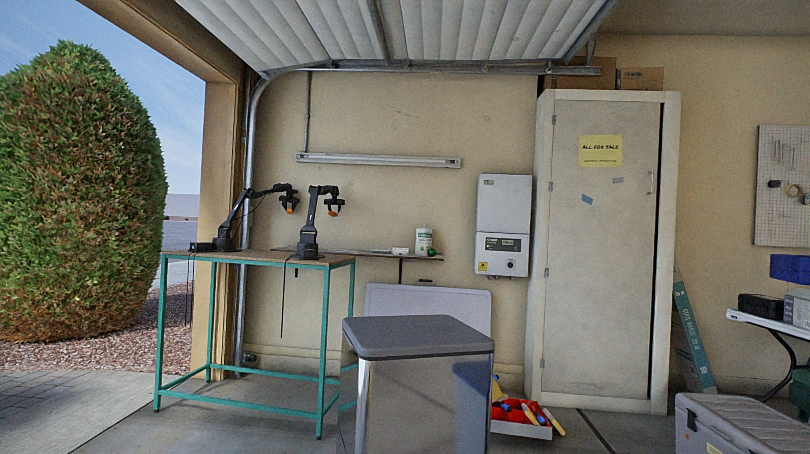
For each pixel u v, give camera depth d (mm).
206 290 2746
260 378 2795
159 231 3893
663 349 2530
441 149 2889
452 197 2879
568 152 2591
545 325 2592
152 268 3970
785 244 2922
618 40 3054
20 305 3185
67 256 3192
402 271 2904
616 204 2563
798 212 2913
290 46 2417
